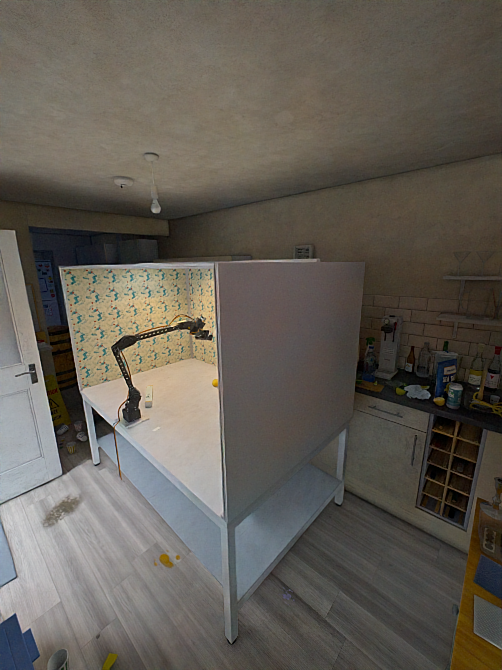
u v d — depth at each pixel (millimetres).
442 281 2093
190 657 1322
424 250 2132
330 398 1677
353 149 1686
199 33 830
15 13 757
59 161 1821
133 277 2630
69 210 3274
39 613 1497
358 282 1705
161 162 1860
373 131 1459
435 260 2098
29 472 2292
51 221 3165
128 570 1704
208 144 1592
